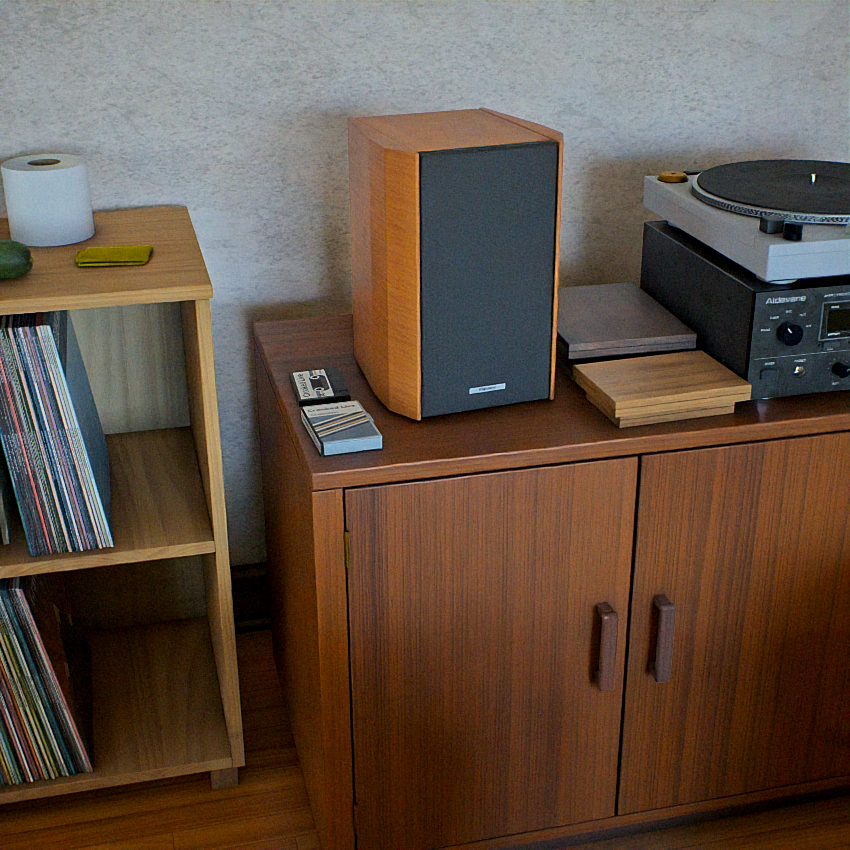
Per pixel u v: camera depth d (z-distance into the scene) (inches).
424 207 55.80
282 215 79.26
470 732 62.56
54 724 69.68
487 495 57.56
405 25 76.57
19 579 67.02
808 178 66.64
